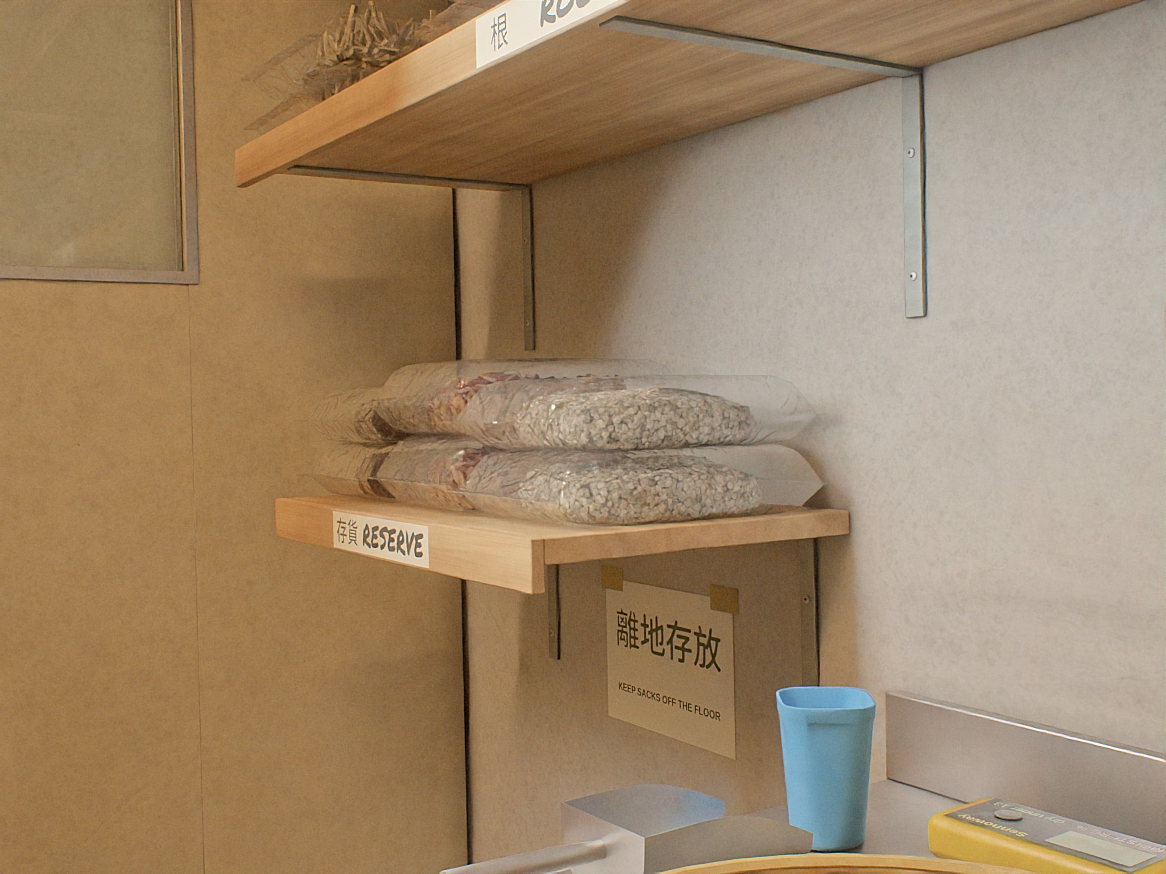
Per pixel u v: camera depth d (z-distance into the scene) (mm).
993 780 925
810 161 1091
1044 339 899
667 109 1107
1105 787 848
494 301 1562
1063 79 880
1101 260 859
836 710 837
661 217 1272
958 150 958
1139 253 836
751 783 1180
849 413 1061
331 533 1205
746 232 1164
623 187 1325
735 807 1200
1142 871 729
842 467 1069
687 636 1253
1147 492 836
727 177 1184
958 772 952
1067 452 886
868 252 1038
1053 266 891
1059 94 883
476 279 1599
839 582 1076
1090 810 858
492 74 975
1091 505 871
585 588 1408
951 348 969
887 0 812
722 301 1195
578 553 917
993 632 943
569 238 1415
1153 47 823
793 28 870
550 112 1109
